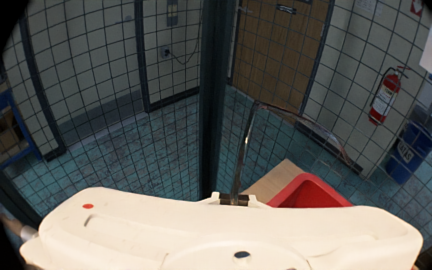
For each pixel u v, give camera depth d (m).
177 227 0.091
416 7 0.770
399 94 1.194
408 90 1.117
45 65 1.139
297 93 1.982
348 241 0.084
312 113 1.942
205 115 0.878
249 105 2.404
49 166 1.482
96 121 1.796
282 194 0.379
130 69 1.772
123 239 0.073
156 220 0.095
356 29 1.257
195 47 1.989
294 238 0.088
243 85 2.512
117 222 0.089
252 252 0.061
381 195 1.597
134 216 0.095
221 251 0.061
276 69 2.050
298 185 0.396
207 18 0.606
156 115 2.135
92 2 1.143
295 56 1.815
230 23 0.626
